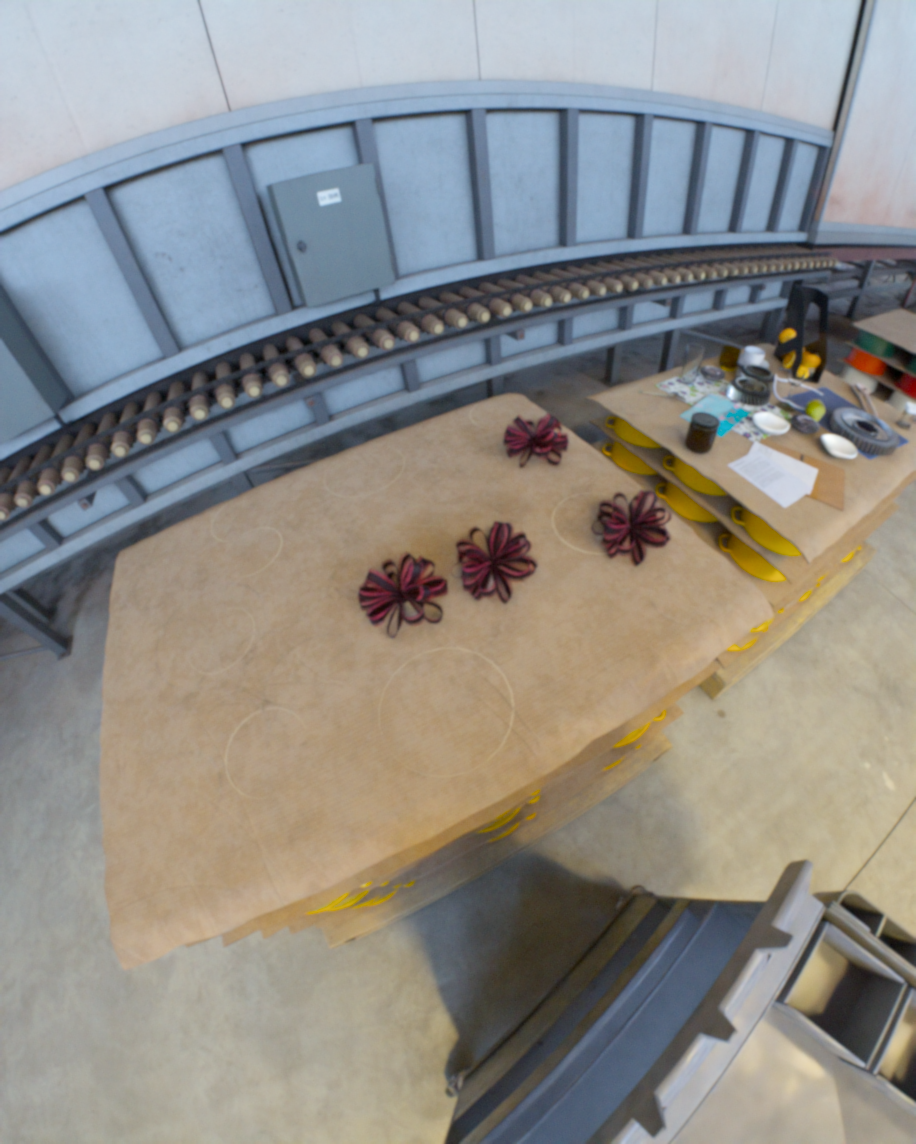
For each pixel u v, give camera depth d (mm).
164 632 732
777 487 1052
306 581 782
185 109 865
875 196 2281
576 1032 537
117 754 578
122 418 1281
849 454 1104
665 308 2380
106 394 1282
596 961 791
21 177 752
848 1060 234
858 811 1126
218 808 525
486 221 1542
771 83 1492
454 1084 753
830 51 1421
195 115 890
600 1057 432
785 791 1217
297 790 540
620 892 1107
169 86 801
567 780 976
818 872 1040
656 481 1453
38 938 1003
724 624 651
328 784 544
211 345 1383
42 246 918
